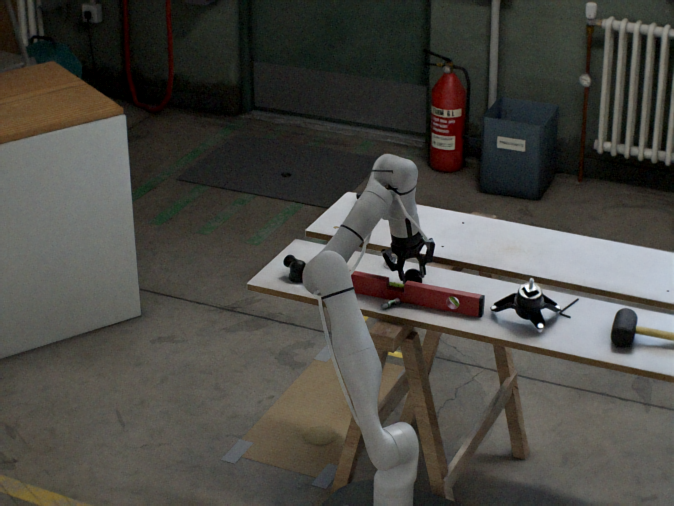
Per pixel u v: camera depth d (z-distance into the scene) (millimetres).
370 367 3025
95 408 4264
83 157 4421
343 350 3033
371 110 6333
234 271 5103
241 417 4221
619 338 3129
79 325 4662
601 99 5578
